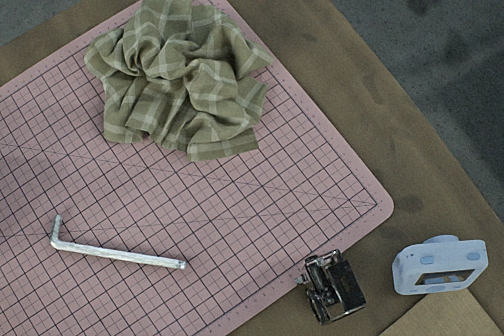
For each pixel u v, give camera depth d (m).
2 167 0.745
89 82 0.785
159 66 0.734
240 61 0.763
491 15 1.744
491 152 1.593
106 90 0.756
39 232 0.717
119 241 0.715
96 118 0.767
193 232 0.719
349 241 0.716
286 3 0.829
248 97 0.772
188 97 0.776
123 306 0.689
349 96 0.782
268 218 0.725
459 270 0.613
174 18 0.811
